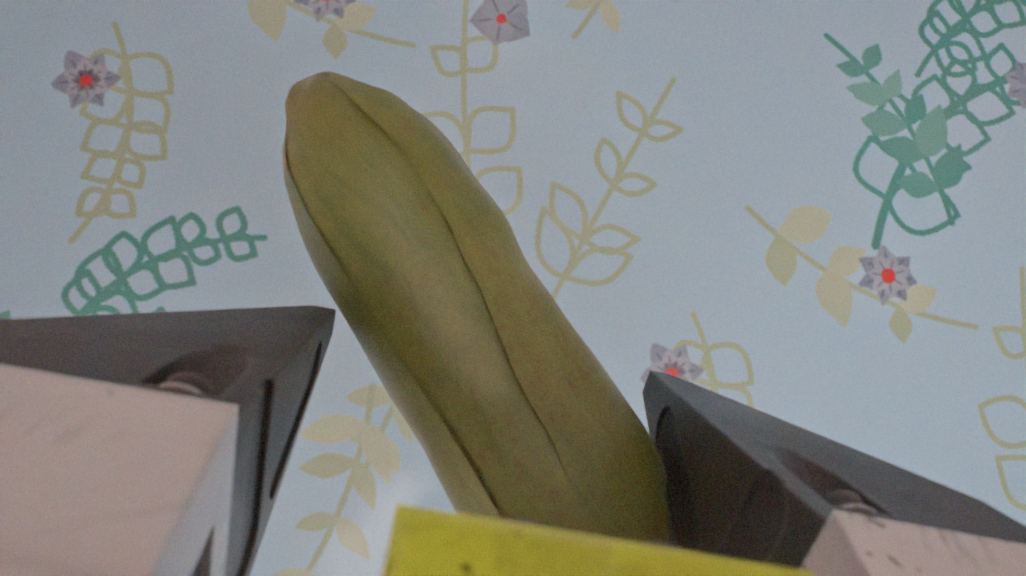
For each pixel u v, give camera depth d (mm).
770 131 370
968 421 358
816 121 372
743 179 366
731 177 365
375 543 333
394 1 364
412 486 337
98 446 60
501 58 365
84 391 65
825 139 371
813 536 78
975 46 383
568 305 352
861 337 360
